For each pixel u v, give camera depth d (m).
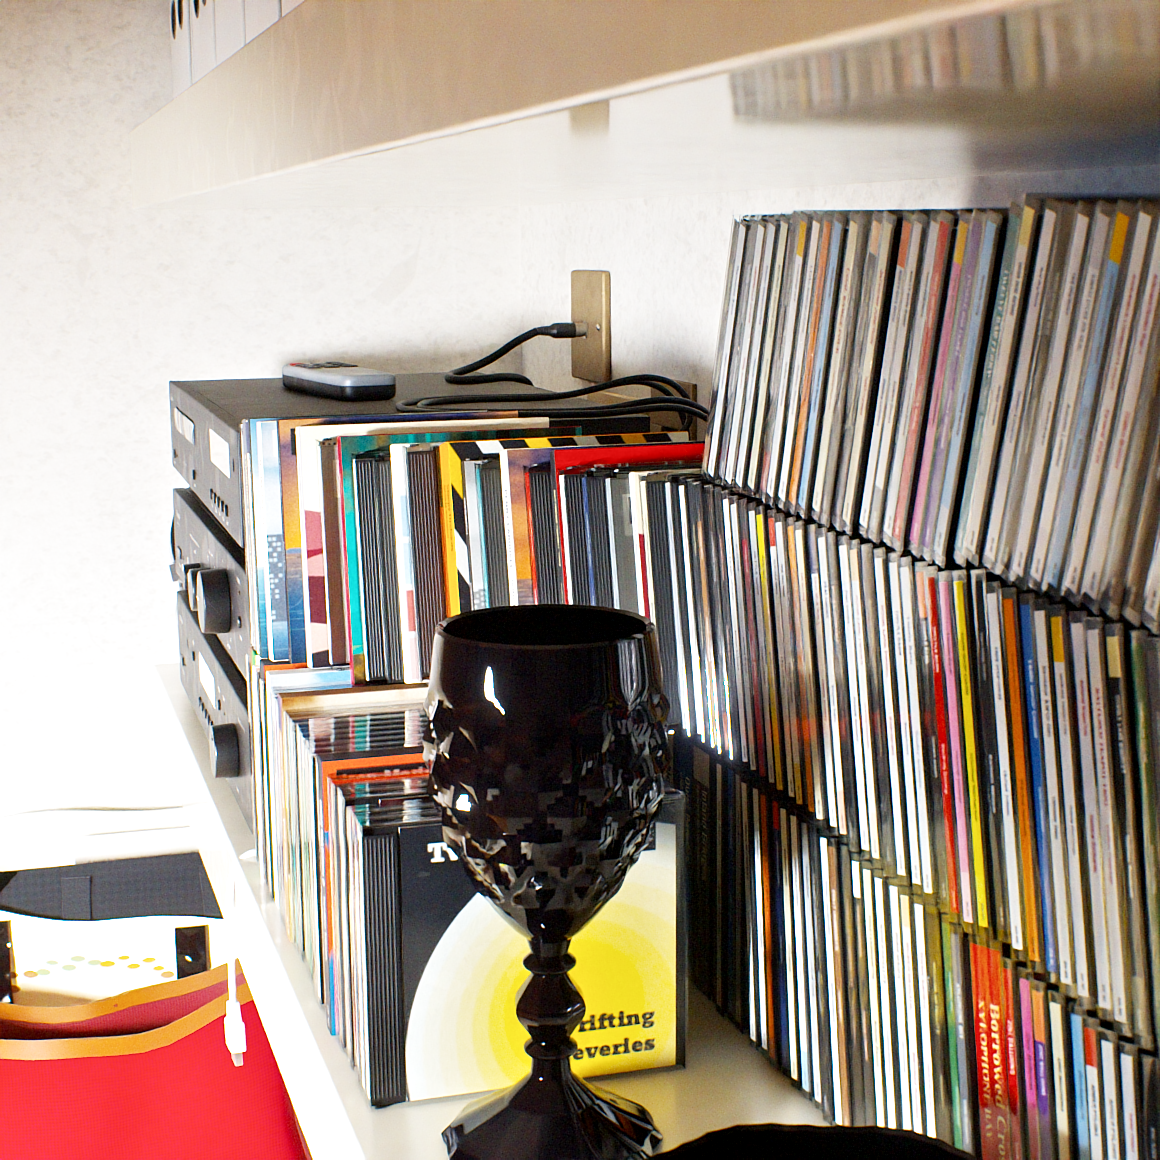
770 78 0.346
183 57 1.478
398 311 1.689
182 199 1.266
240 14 1.164
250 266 1.646
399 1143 0.782
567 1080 0.771
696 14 0.341
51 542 1.635
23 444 1.615
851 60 0.311
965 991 0.670
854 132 0.529
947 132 0.530
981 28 0.263
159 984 1.521
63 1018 1.495
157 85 1.599
